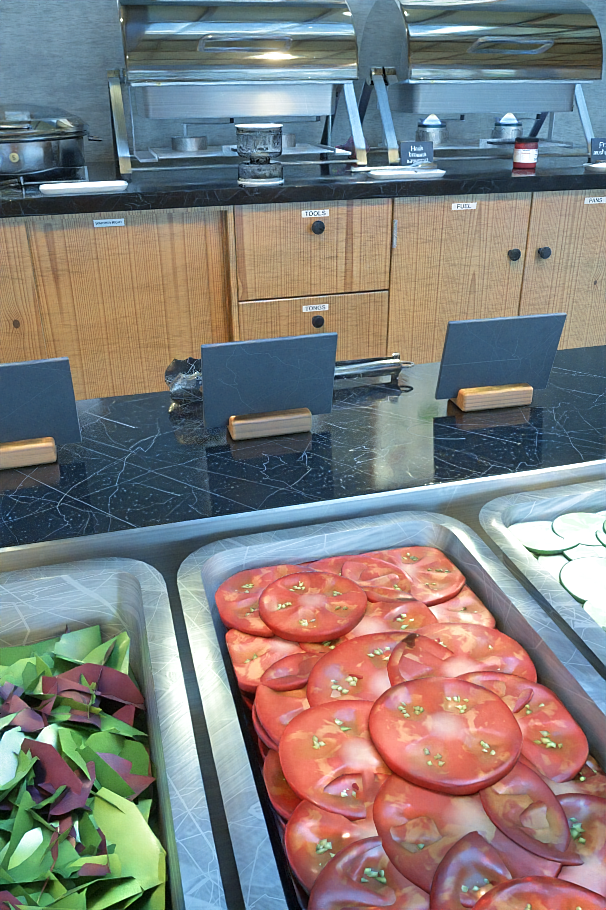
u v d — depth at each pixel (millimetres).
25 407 495
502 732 314
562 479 504
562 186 1970
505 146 2152
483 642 372
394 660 360
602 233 2097
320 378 544
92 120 2317
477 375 582
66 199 1664
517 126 2301
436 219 1949
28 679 373
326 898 254
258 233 1842
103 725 348
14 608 405
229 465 509
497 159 2315
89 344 1878
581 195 2029
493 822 280
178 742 304
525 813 284
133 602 411
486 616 392
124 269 1821
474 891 258
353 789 298
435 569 433
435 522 453
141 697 376
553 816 282
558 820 280
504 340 567
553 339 577
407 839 277
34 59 2204
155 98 1899
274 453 525
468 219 1972
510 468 503
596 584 409
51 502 466
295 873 265
